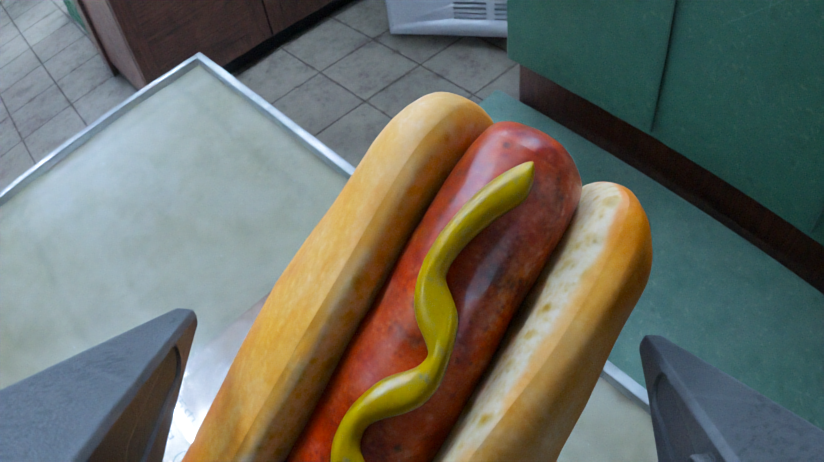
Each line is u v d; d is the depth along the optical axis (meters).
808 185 0.608
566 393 0.094
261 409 0.098
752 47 0.565
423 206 0.106
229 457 0.098
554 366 0.092
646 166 0.870
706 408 0.084
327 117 1.613
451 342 0.091
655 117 0.743
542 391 0.092
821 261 0.699
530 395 0.092
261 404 0.098
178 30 1.535
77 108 1.807
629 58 0.715
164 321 0.103
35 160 1.682
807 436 0.075
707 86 0.646
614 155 0.910
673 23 0.629
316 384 0.102
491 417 0.092
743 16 0.551
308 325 0.099
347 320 0.101
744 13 0.548
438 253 0.092
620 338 0.663
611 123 0.872
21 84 1.968
